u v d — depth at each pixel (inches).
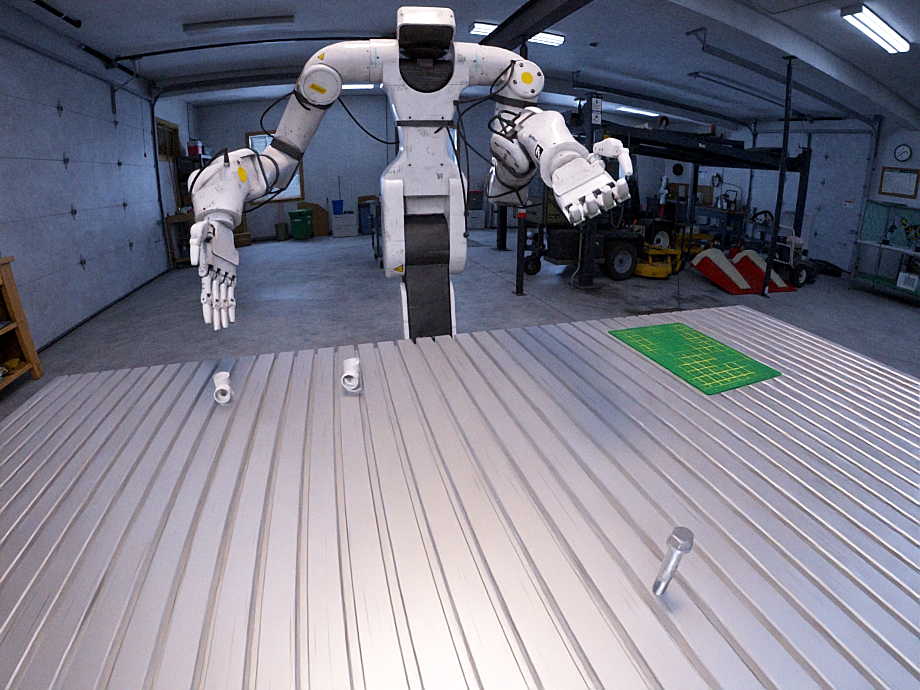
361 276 188.69
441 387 25.15
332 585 11.93
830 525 12.58
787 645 8.80
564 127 21.96
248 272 206.80
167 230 222.23
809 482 15.12
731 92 232.47
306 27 155.22
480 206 353.94
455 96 33.21
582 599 11.42
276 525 14.25
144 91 181.91
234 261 24.75
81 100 121.96
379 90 300.45
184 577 11.36
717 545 12.79
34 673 7.03
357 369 24.17
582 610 11.03
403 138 34.20
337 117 313.72
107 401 21.98
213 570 11.86
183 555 12.38
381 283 175.36
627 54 192.17
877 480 14.59
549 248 173.46
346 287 170.00
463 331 120.61
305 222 314.54
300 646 10.11
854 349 104.62
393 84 31.52
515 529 14.54
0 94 79.08
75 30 105.67
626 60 203.06
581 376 26.62
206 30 132.22
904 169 187.76
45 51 94.08
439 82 32.57
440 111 33.55
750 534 13.00
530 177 30.56
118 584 10.50
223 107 281.76
